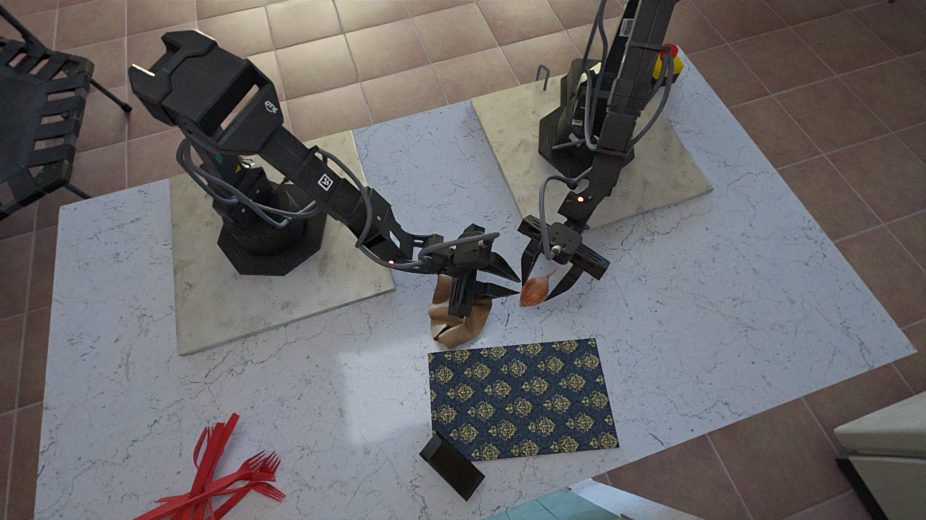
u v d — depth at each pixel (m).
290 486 0.651
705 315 0.753
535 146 0.895
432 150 0.916
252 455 0.670
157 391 0.713
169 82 0.404
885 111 1.836
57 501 0.648
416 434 0.679
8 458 1.315
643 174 0.861
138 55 2.055
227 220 0.737
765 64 1.964
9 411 1.374
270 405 0.701
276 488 0.649
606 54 0.648
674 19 2.102
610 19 2.109
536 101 0.948
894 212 1.628
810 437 1.304
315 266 0.787
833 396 1.353
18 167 1.466
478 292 0.634
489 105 0.945
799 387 0.700
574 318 0.755
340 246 0.804
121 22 2.157
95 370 0.730
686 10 2.128
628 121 0.525
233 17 2.160
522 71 1.970
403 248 0.595
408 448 0.671
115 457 0.672
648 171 0.864
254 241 0.735
